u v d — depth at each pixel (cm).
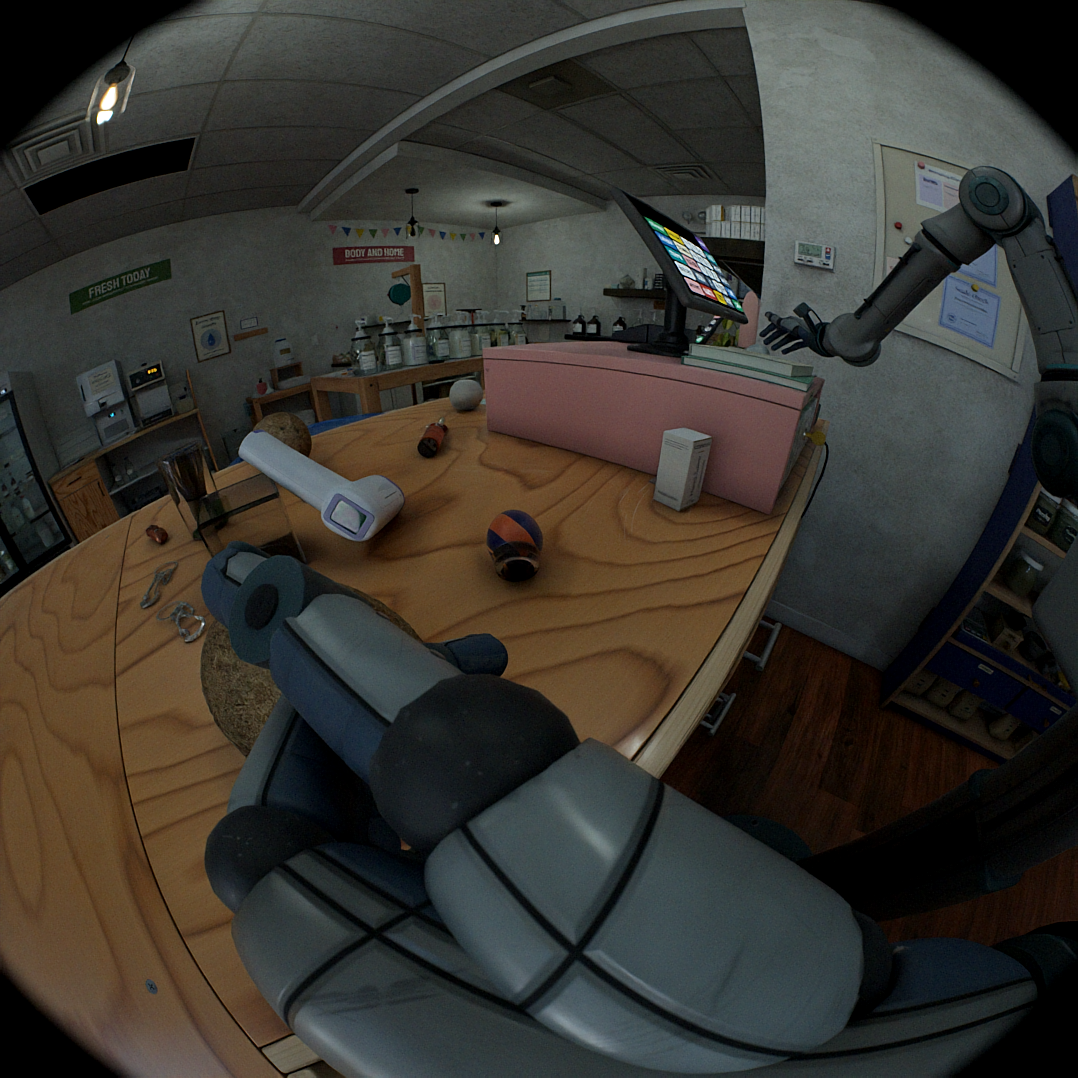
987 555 69.0
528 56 59.7
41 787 8.2
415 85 81.7
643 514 38.4
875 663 126.2
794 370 33.8
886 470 97.1
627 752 17.9
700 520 37.6
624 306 383.4
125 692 17.6
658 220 35.5
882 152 32.0
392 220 311.9
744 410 34.9
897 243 52.7
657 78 71.8
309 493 28.0
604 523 36.8
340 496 28.2
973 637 73.4
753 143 119.7
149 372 193.8
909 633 111.1
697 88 73.6
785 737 108.1
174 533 37.3
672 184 232.4
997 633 70.6
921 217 40.4
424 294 404.2
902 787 80.3
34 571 143.3
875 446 96.5
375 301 365.0
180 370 242.1
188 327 225.7
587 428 49.7
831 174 50.8
